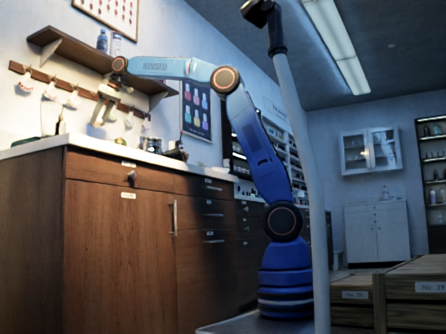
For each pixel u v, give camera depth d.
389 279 0.772
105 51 1.901
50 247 1.153
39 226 1.195
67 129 1.775
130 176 1.406
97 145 1.272
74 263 1.147
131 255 1.384
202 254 1.820
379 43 3.655
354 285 1.045
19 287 1.211
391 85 4.788
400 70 4.309
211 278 1.865
